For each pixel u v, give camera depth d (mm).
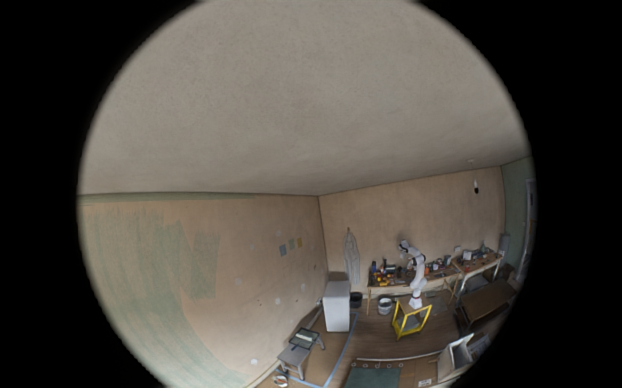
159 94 74
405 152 633
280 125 340
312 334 1189
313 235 2380
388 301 1789
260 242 1323
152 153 209
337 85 206
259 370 637
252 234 1252
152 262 391
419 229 1820
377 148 581
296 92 221
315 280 2192
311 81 192
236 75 138
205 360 311
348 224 2500
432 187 1670
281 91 211
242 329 806
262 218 1408
